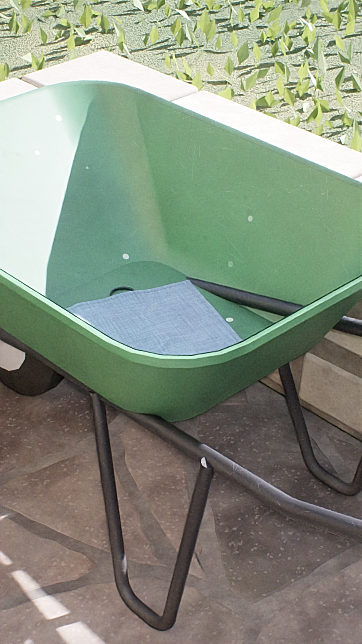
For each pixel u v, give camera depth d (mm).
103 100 2257
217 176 2103
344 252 1928
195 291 2086
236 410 2350
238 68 3928
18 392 2371
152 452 2237
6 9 4416
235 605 1917
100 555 2010
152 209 2204
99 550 2020
